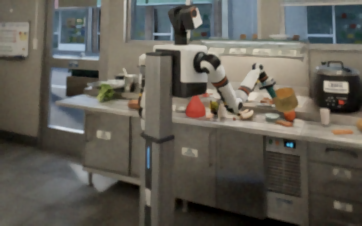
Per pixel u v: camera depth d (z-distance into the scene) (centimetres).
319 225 209.3
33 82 410.1
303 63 273.2
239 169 231.4
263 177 223.8
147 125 167.7
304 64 272.8
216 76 165.5
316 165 212.8
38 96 404.3
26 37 420.1
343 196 204.7
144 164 165.1
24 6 428.4
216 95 273.5
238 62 297.5
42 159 357.6
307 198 215.5
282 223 240.4
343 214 203.9
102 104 263.5
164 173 159.9
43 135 396.9
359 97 216.8
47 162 349.6
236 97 180.8
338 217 205.0
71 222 242.2
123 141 282.6
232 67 299.6
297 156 224.7
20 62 423.3
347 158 205.4
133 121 282.5
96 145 294.8
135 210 257.9
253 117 225.0
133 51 348.3
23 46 421.4
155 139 159.7
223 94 172.3
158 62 164.2
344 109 214.7
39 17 414.6
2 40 440.2
